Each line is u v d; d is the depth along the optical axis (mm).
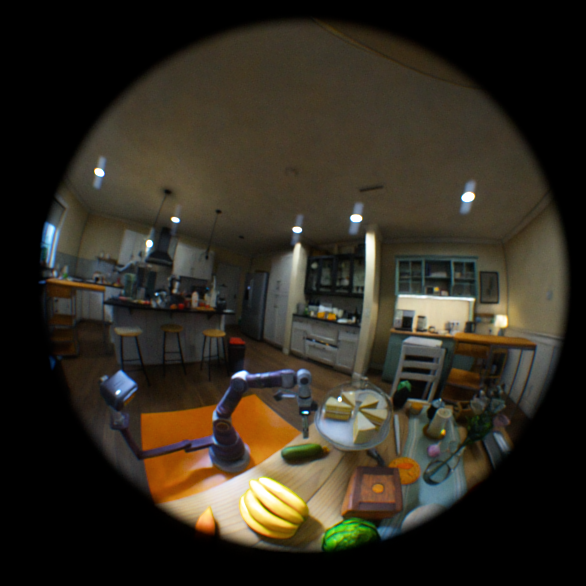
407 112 458
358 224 2378
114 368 720
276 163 1248
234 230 3136
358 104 530
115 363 800
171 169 1059
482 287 1466
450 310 1824
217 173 1326
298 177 1458
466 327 1417
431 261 2011
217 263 4386
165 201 1688
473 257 1432
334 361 2443
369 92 411
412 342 1463
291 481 190
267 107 610
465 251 1727
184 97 318
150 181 1115
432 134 532
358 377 2075
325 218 2358
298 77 371
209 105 480
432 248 2152
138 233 2119
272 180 1527
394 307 2503
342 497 129
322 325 2695
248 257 5352
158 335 1425
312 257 3390
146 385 868
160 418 331
